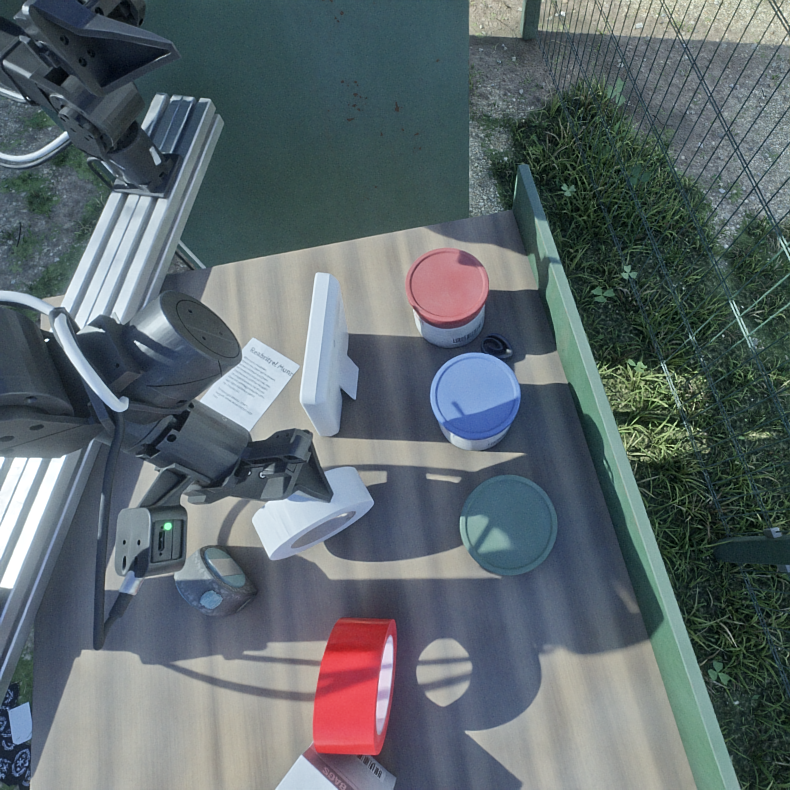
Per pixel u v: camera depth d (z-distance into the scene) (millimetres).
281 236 1041
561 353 585
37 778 455
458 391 498
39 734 465
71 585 506
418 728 476
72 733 466
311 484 416
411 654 496
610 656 501
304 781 385
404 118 840
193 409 343
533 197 574
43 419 249
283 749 468
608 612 513
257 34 660
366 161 908
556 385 589
